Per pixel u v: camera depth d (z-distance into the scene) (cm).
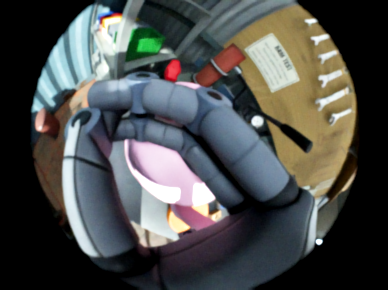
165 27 39.1
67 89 31.4
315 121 22.7
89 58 36.7
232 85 51.3
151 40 25.4
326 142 19.0
